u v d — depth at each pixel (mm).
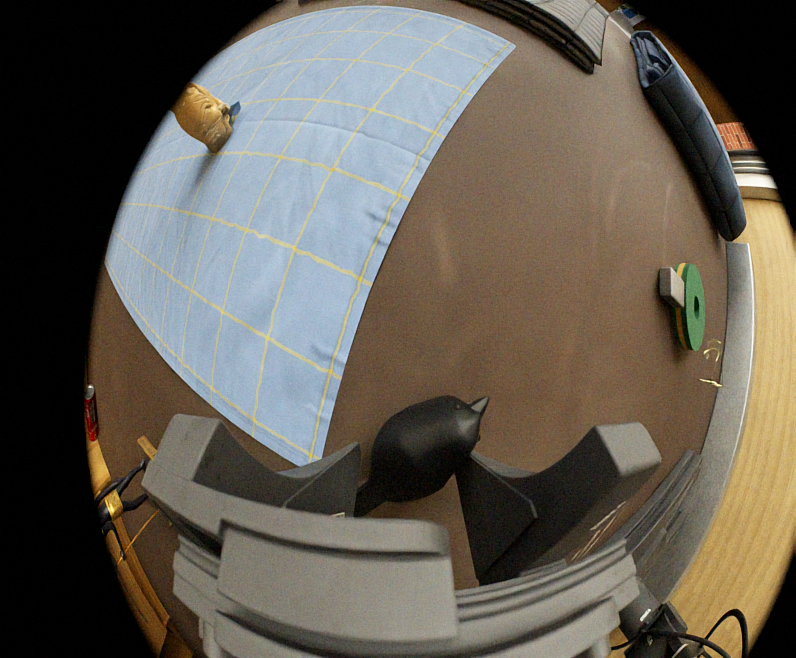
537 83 108
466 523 119
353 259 122
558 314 157
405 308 137
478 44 87
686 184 160
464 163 122
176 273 79
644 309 176
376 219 120
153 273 62
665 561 293
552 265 149
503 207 134
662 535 200
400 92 96
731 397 233
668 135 135
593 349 170
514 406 165
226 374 114
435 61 90
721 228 173
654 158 142
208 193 74
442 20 69
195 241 81
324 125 92
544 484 54
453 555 184
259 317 115
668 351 198
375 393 143
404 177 116
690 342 174
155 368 86
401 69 89
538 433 174
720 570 184
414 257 131
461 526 178
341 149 102
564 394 172
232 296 105
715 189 121
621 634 387
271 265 110
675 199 160
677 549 276
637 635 146
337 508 89
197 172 58
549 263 148
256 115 66
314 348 128
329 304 125
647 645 115
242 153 76
